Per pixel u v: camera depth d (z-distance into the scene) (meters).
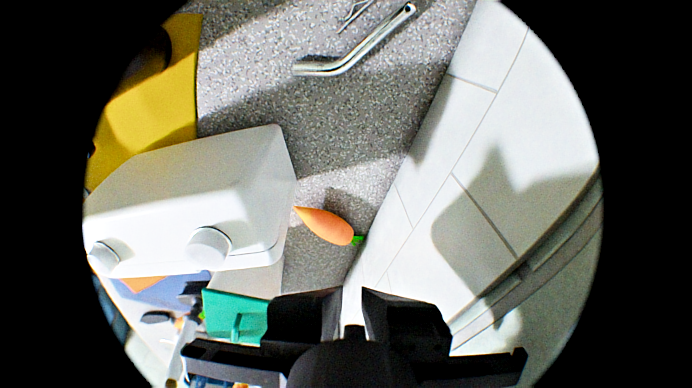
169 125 0.262
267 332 0.111
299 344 0.099
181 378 1.067
